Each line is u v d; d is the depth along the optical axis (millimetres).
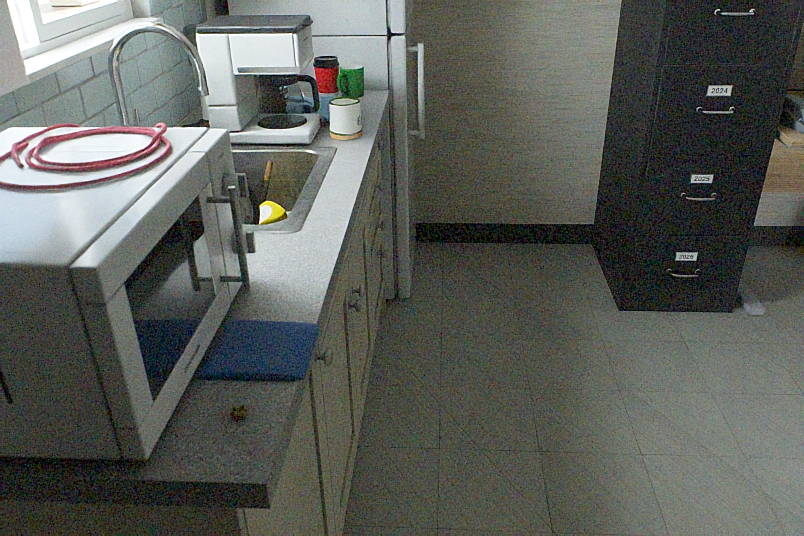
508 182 3209
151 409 802
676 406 2265
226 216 1065
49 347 722
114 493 799
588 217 3269
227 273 1074
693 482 1972
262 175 1835
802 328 2656
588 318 2744
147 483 788
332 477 1487
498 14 2860
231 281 1038
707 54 2298
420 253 3271
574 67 2944
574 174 3172
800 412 2229
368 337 2207
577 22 2857
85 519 823
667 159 2477
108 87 1621
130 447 783
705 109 2385
